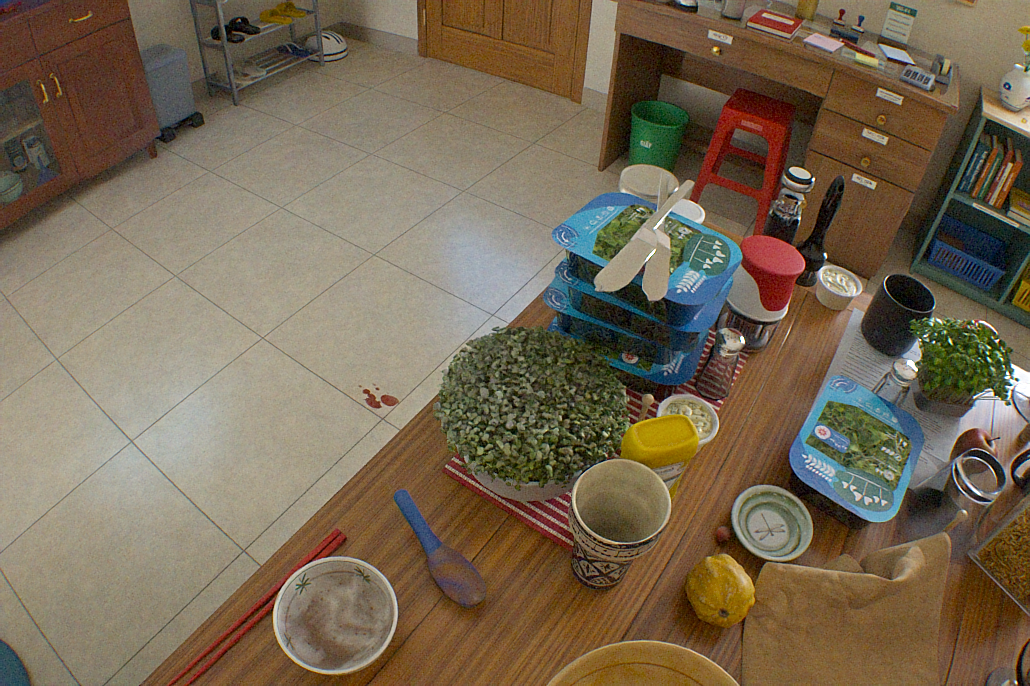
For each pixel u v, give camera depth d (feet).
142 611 4.136
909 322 2.628
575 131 9.462
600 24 9.105
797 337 2.936
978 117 6.014
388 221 7.643
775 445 2.483
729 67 8.226
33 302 6.453
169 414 5.463
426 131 9.309
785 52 6.162
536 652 1.887
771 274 2.520
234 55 10.446
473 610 1.983
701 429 2.387
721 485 2.347
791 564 2.104
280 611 1.778
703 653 1.881
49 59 6.548
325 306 6.553
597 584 1.995
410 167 8.552
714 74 8.420
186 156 8.771
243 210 7.768
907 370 2.371
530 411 2.115
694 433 1.920
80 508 4.690
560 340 2.368
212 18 9.695
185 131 9.348
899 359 2.419
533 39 9.951
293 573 2.016
